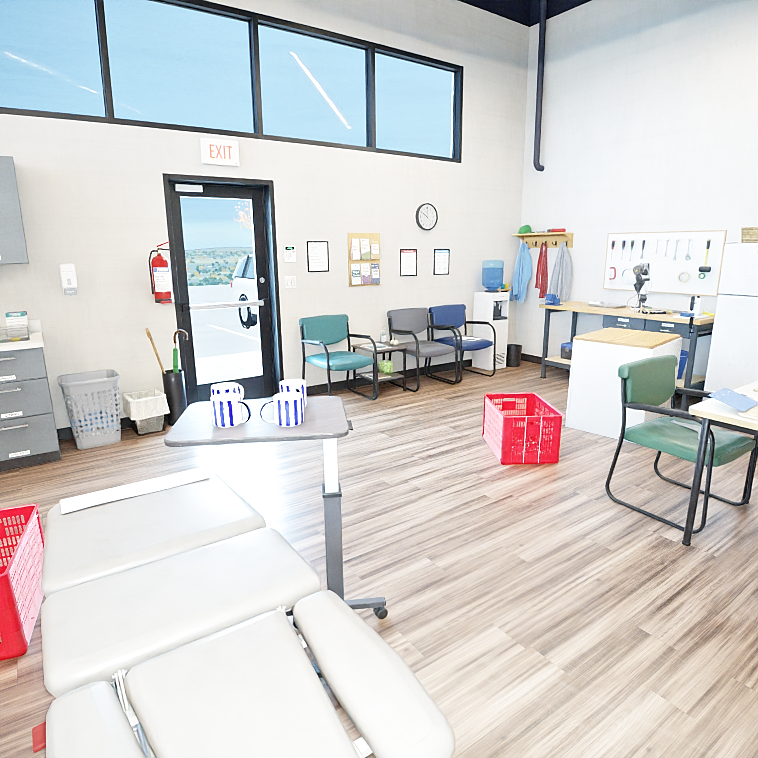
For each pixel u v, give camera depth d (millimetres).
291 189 4824
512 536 2672
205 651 1143
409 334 5816
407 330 5405
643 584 2258
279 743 918
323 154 4936
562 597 2186
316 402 1777
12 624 1822
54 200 3774
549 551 2531
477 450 3845
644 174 5261
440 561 2463
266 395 5270
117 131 3916
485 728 1574
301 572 1437
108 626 1216
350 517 2887
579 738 1530
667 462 3574
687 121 4830
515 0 5904
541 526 2765
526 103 6328
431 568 2409
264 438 1451
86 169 3851
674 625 1998
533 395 4081
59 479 3386
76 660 1112
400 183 5506
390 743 930
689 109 4797
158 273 4157
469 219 6169
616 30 5247
